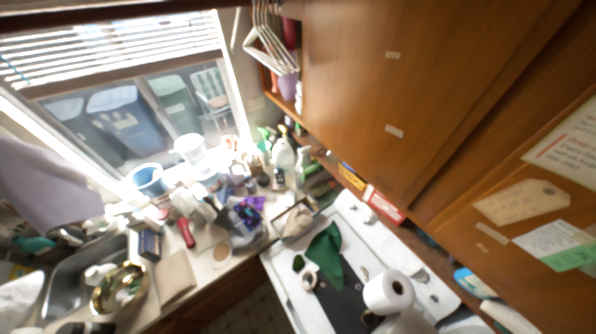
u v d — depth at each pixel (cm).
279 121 143.8
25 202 56.9
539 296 34.7
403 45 36.5
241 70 104.2
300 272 90.8
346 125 61.0
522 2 22.9
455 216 42.4
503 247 36.5
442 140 37.8
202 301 101.4
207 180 114.1
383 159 53.6
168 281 87.0
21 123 69.6
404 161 47.8
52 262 94.2
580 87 23.1
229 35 90.8
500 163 32.2
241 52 98.5
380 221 87.4
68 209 64.2
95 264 107.7
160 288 85.3
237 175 116.7
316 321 78.0
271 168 139.1
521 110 28.2
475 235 40.3
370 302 76.9
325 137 75.0
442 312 75.4
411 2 32.5
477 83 29.7
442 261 73.3
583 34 21.4
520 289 37.1
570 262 29.1
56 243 92.2
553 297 32.9
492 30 26.0
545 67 24.7
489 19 25.8
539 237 31.1
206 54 91.5
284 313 148.9
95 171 97.4
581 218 26.3
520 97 27.7
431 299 78.1
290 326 143.4
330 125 68.6
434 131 38.4
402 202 55.0
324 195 120.6
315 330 76.1
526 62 25.1
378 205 86.9
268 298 156.0
